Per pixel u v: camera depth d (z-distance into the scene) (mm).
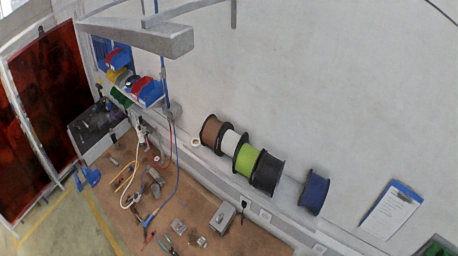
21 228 1722
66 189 2415
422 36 294
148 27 418
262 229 1291
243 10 702
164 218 1353
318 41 572
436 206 383
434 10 227
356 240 793
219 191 1474
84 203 2300
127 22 500
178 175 1511
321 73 616
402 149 475
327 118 673
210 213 1392
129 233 1243
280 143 888
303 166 853
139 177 1601
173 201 1457
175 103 1286
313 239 947
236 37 783
